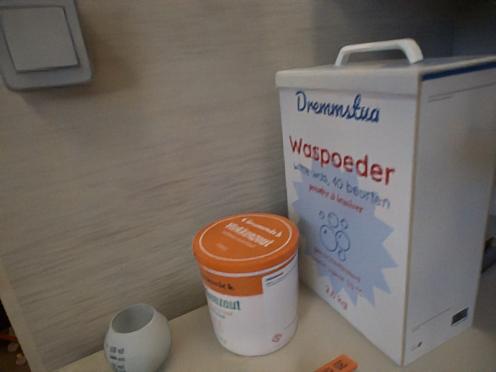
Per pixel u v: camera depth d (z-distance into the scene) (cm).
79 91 33.8
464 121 27.2
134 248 40.6
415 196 27.1
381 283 32.6
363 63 37.2
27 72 27.7
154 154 38.9
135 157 38.0
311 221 41.3
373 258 32.7
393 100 26.2
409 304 30.7
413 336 32.4
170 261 43.3
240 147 43.9
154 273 42.6
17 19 26.6
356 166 31.8
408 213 27.6
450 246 31.0
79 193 36.2
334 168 34.8
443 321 34.0
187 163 41.0
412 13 52.1
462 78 25.8
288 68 44.3
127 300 41.8
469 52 56.3
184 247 43.7
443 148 27.0
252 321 34.2
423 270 30.2
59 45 28.1
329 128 34.0
